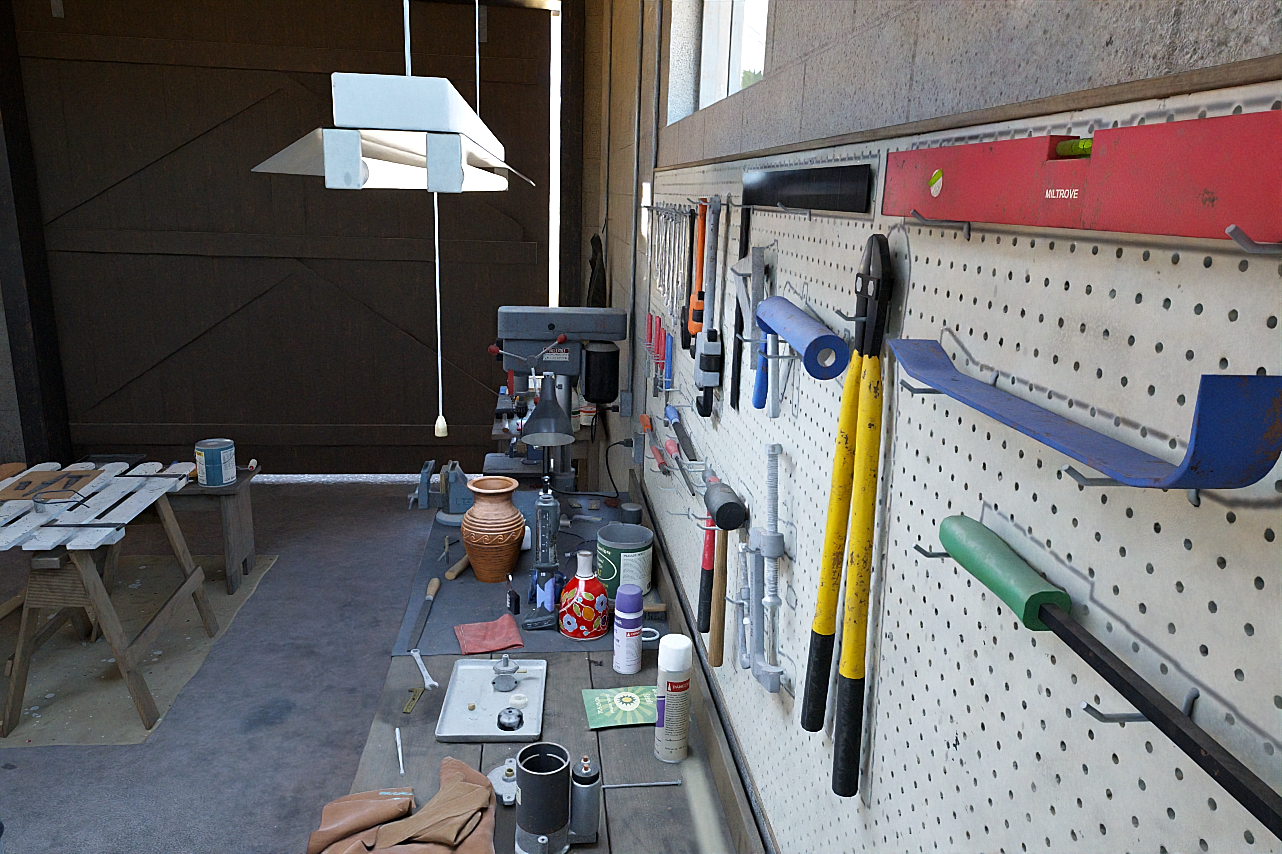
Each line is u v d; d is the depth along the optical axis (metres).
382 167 0.851
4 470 3.823
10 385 5.594
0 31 5.205
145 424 6.006
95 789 3.037
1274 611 0.448
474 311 6.077
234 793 3.033
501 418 4.937
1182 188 0.472
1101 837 0.583
